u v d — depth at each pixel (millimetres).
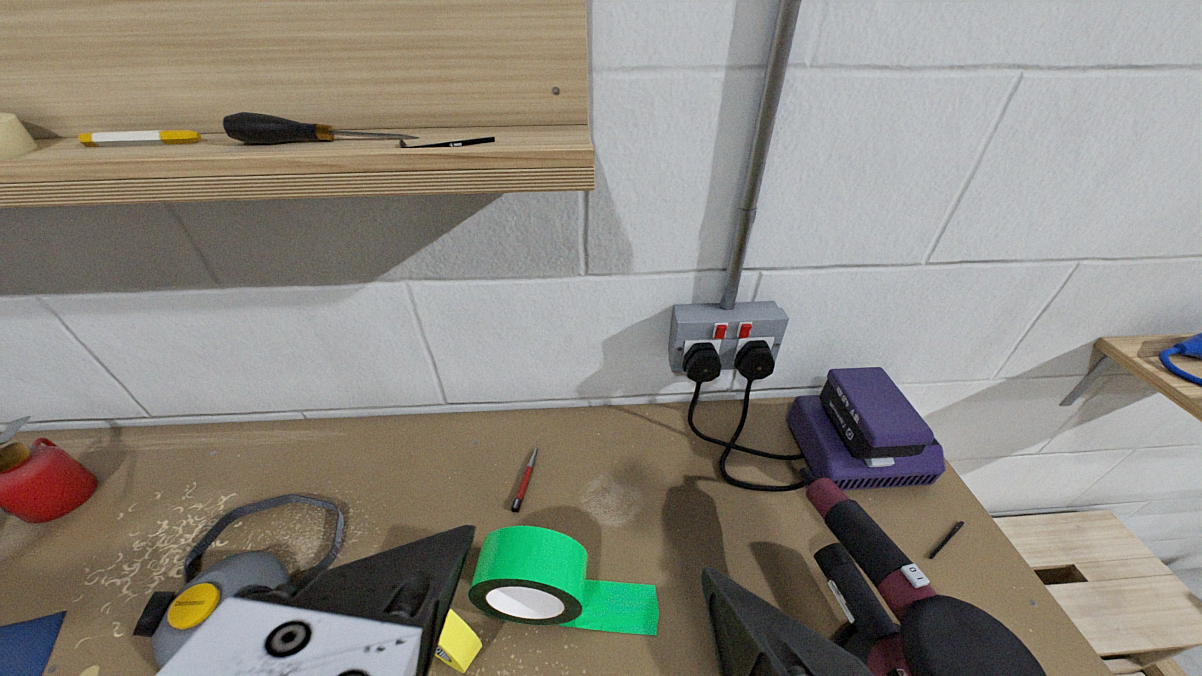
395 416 694
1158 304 652
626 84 430
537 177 336
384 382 656
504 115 425
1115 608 853
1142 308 655
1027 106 464
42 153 373
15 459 520
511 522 557
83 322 560
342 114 415
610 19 397
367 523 556
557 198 497
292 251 518
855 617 437
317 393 662
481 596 429
